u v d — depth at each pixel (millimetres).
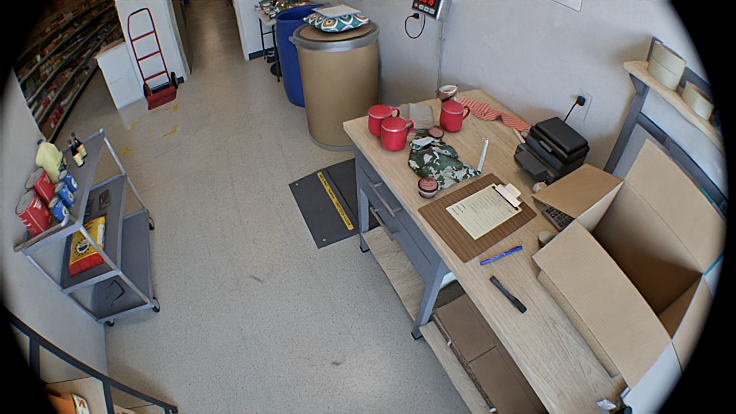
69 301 1265
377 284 1796
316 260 1919
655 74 534
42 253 1139
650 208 644
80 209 1071
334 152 2581
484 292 812
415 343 1547
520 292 800
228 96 3363
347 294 1761
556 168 1007
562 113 1132
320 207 2170
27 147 1151
